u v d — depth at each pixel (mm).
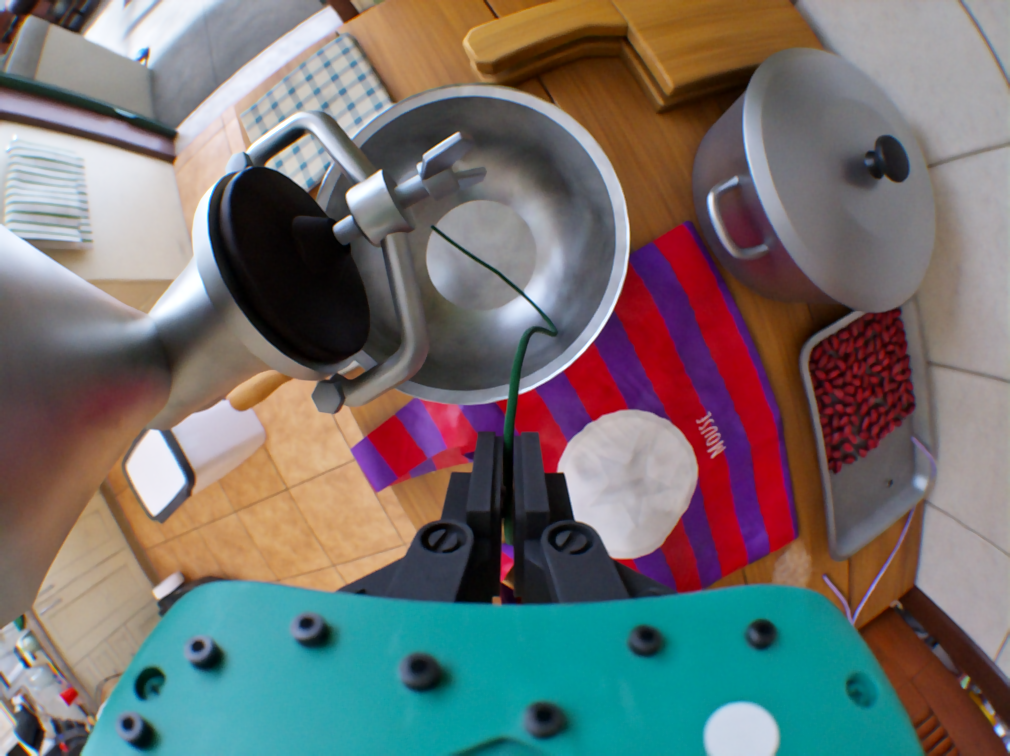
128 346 102
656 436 318
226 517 1350
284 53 1031
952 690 167
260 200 118
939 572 278
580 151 220
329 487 1265
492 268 313
